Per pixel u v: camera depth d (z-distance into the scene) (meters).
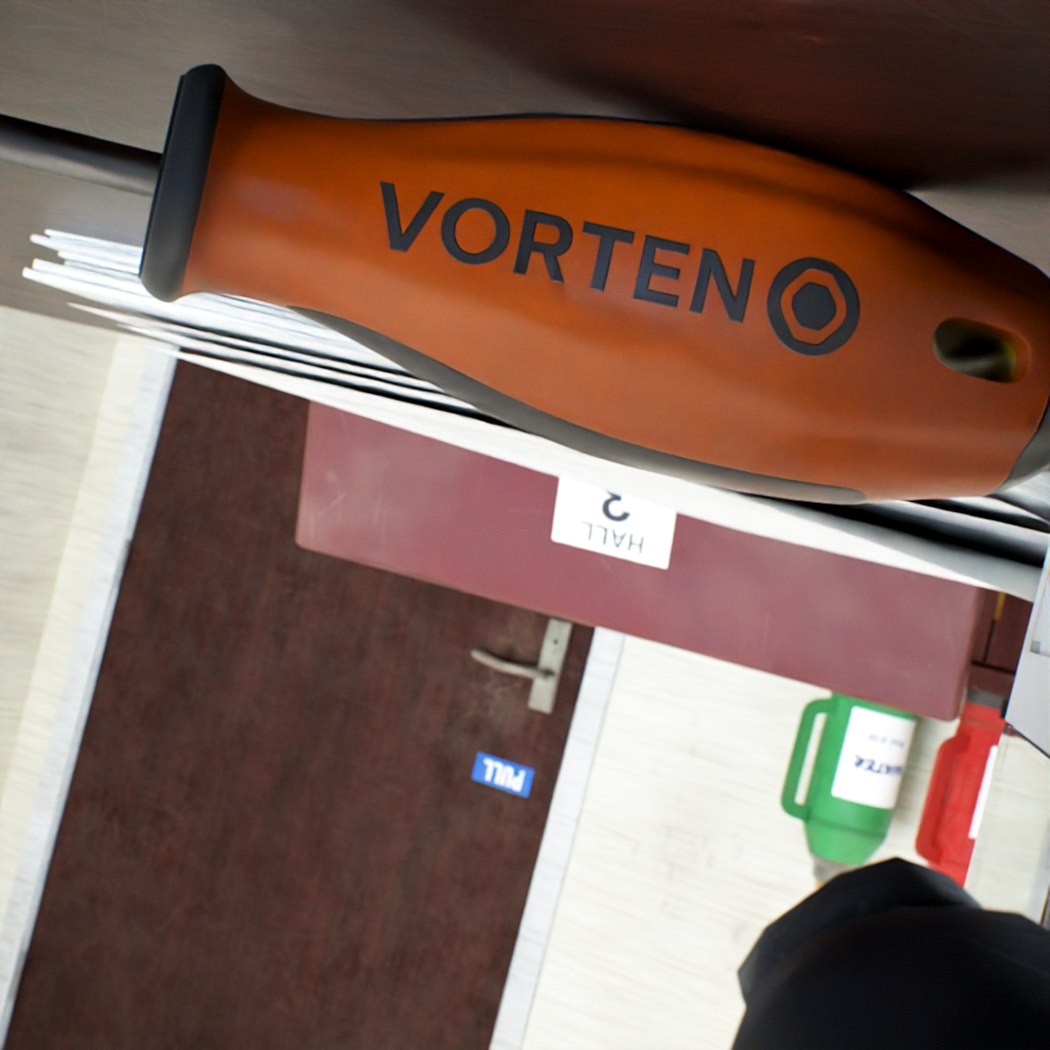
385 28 0.151
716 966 3.065
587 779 3.202
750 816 3.068
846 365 0.149
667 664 3.170
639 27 0.132
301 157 0.147
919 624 1.030
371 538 1.173
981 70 0.122
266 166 0.146
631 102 0.155
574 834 3.205
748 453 0.153
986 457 0.158
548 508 1.117
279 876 3.488
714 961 3.067
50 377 3.695
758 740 3.078
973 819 2.695
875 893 0.071
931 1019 0.063
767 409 0.150
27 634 3.787
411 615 3.421
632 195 0.147
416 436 1.149
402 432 1.153
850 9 0.116
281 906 3.478
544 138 0.150
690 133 0.153
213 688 3.611
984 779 2.694
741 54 0.132
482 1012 3.257
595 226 0.146
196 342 0.412
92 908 3.684
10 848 3.798
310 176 0.146
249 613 3.592
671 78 0.144
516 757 3.285
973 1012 0.063
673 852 3.124
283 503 3.586
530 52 0.147
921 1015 0.063
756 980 0.073
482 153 0.148
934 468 0.157
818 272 0.149
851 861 2.806
